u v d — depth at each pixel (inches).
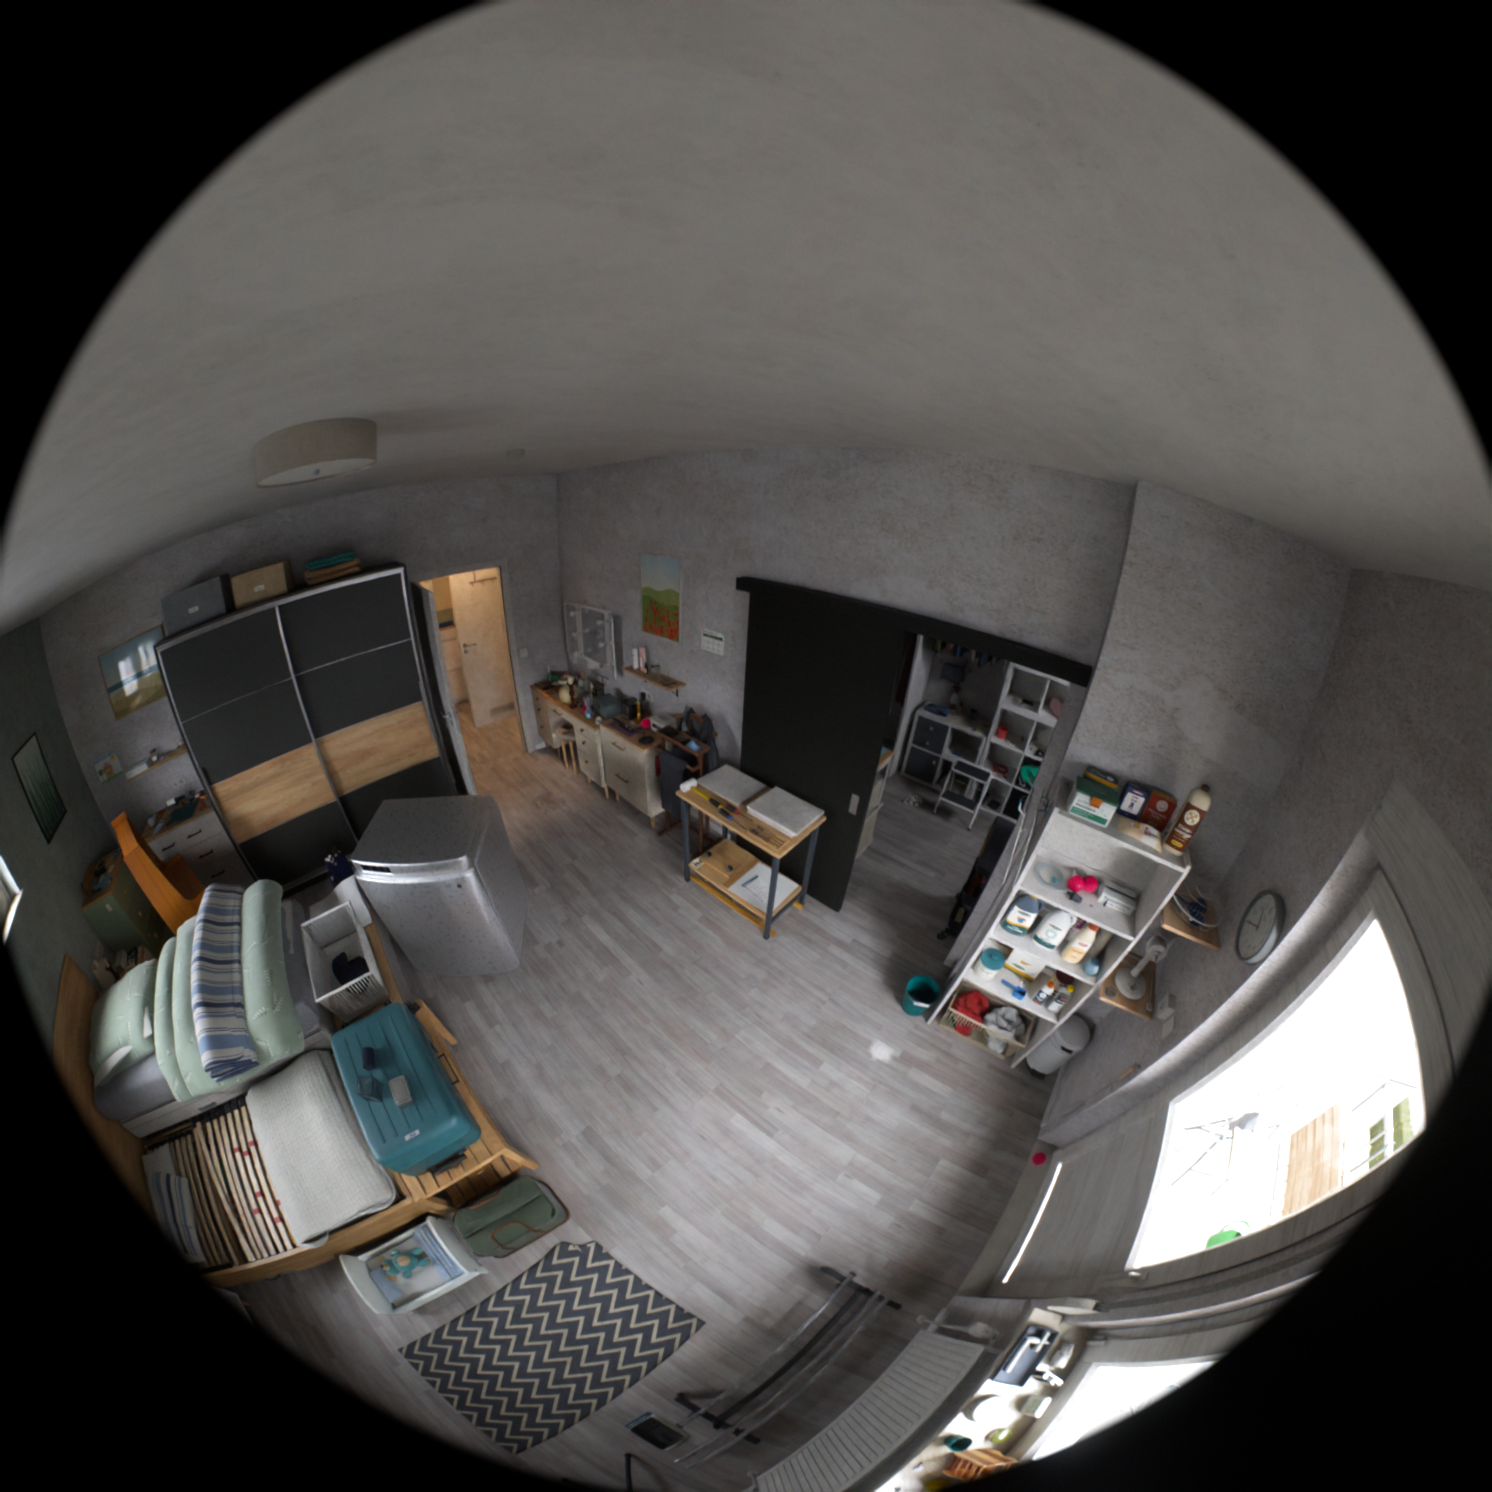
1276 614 33.02
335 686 90.61
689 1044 79.80
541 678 169.70
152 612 45.26
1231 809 43.80
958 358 24.56
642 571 125.40
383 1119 33.86
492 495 126.22
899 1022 85.67
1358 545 15.50
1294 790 32.64
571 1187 48.75
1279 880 30.19
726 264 15.54
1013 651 66.04
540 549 148.97
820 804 106.49
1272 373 7.55
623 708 141.54
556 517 148.58
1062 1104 57.20
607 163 6.81
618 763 137.68
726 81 3.30
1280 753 36.52
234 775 68.25
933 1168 54.80
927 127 4.44
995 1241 38.33
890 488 73.01
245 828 72.60
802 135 5.81
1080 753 59.98
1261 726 38.30
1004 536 63.38
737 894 110.58
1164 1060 37.07
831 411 48.82
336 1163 28.07
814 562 89.03
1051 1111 59.27
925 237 11.03
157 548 38.95
